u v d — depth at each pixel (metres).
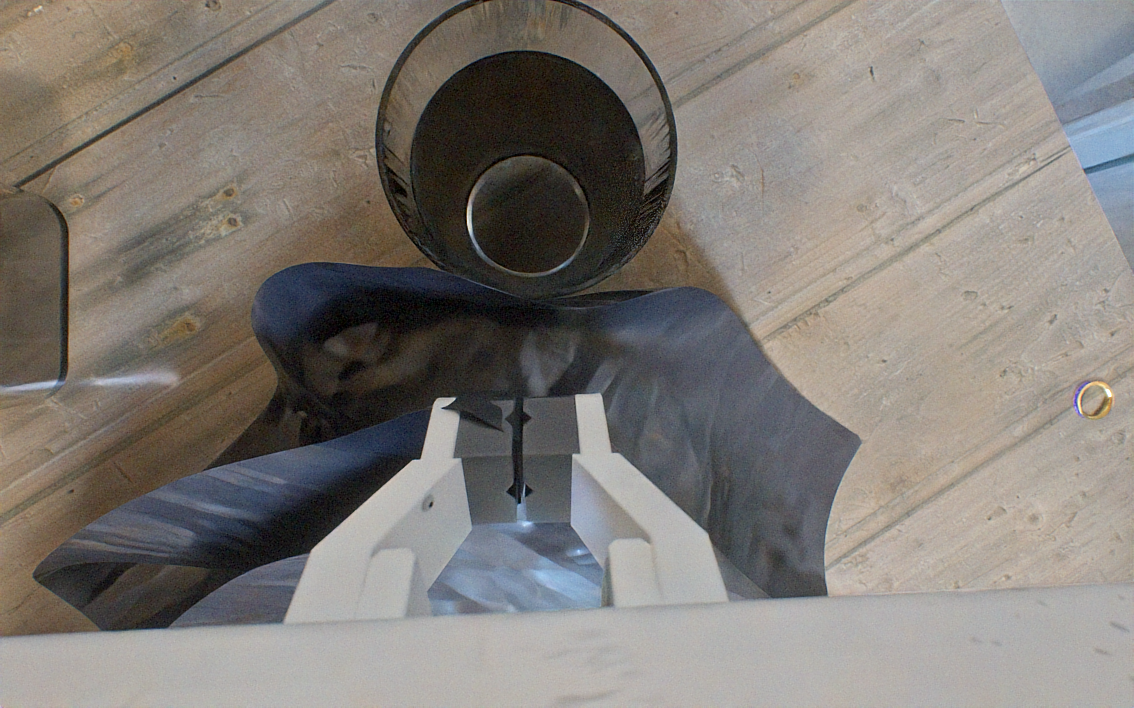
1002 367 0.286
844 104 0.269
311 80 0.248
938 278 0.280
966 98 0.274
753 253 0.271
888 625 0.053
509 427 0.089
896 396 0.283
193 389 0.253
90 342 0.247
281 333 0.180
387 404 0.189
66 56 0.238
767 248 0.271
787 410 0.271
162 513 0.166
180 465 0.255
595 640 0.052
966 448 0.288
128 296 0.247
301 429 0.252
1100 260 0.287
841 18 0.266
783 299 0.274
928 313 0.281
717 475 0.236
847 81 0.269
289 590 0.163
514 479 0.093
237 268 0.251
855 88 0.269
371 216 0.254
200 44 0.243
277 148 0.248
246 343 0.253
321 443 0.110
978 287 0.282
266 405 0.256
